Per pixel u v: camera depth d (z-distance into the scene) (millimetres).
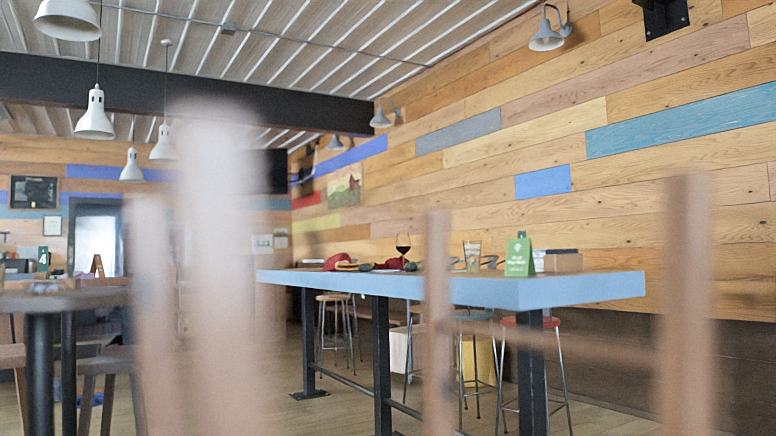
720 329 2823
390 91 6213
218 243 226
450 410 704
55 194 7383
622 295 1867
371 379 4585
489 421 3321
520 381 1997
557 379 3869
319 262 8112
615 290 1848
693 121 2983
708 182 420
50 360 1456
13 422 3372
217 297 224
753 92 2683
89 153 7686
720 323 2824
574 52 3779
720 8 2835
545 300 1654
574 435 2992
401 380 4519
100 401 3899
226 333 225
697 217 408
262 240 8849
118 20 4131
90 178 7666
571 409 3500
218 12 4094
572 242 3778
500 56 4498
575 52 3771
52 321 1475
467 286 1818
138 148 8060
